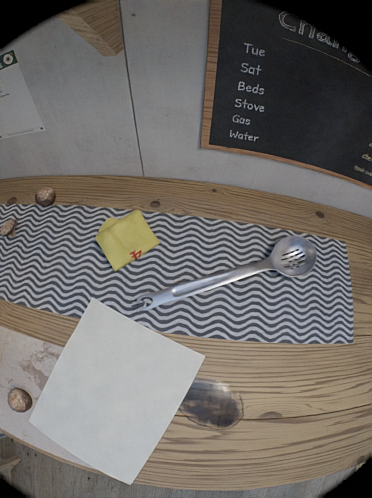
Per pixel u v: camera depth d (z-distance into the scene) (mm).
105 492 875
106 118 379
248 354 377
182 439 322
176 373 367
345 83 213
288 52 205
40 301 413
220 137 386
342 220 477
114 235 419
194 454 310
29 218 487
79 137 425
